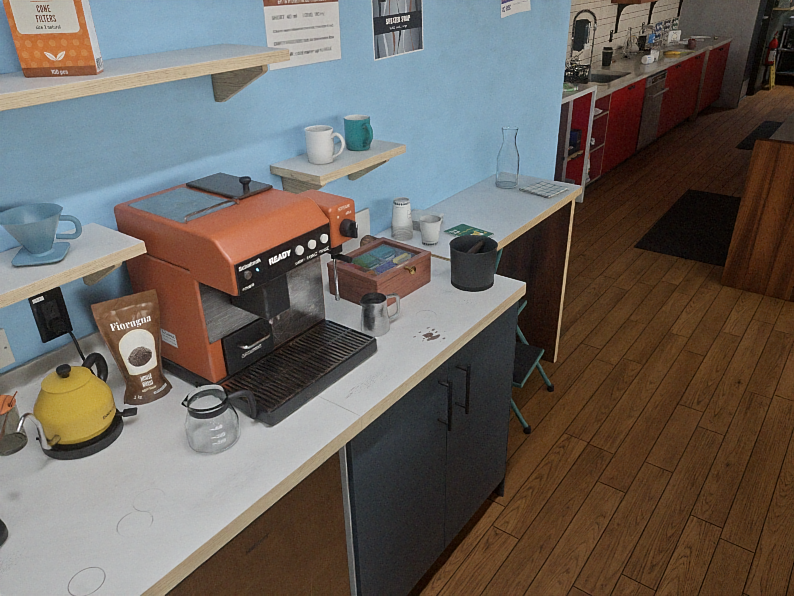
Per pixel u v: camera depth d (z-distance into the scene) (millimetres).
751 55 8648
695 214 5006
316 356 1568
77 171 1415
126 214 1409
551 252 2990
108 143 1455
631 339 3417
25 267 1260
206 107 1638
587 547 2226
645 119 6157
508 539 2263
